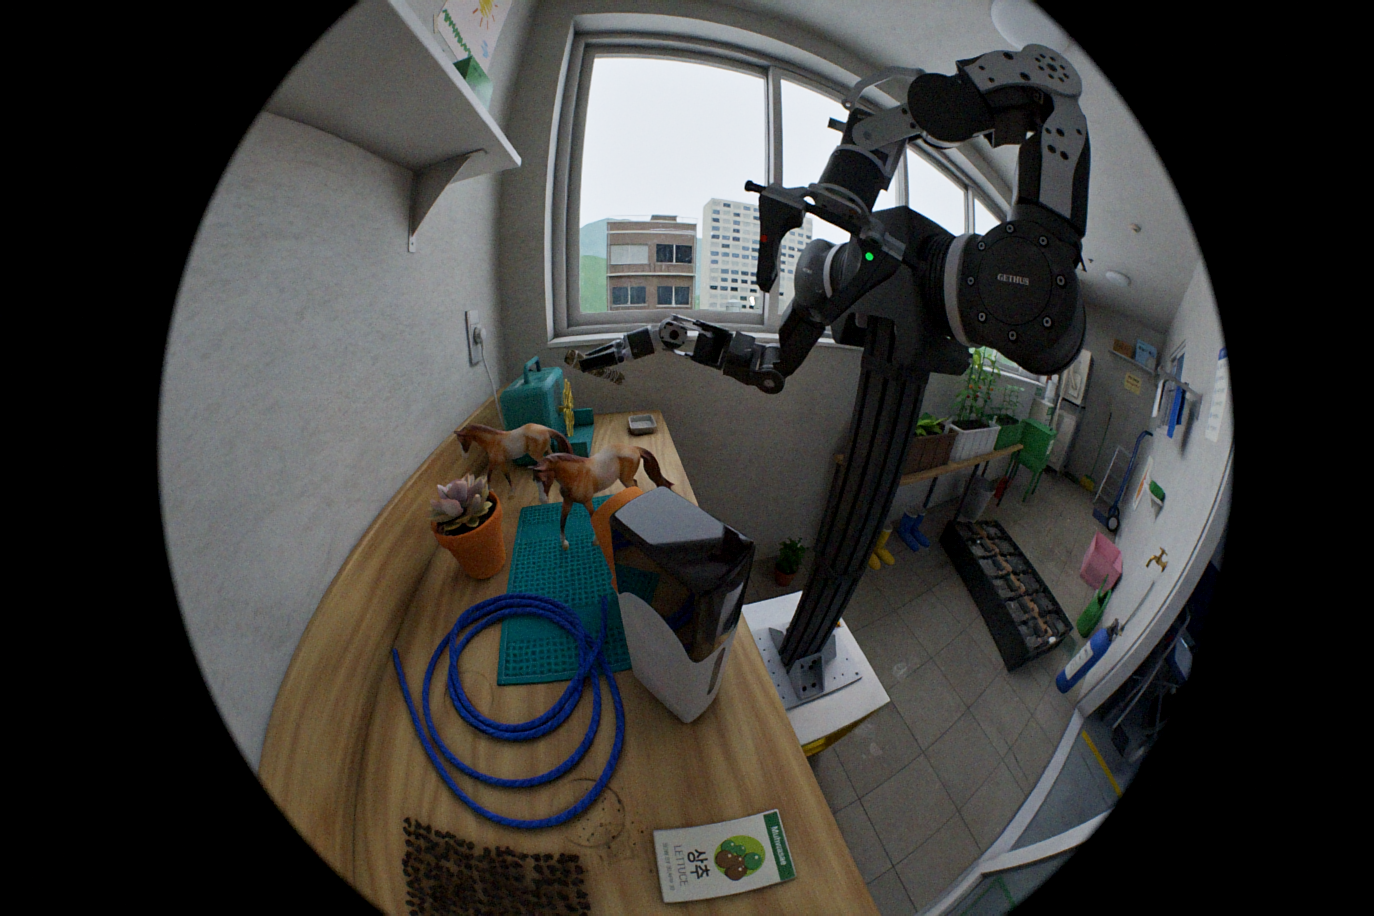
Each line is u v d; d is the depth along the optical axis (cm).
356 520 21.7
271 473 8.6
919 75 8.5
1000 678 64.3
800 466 129.5
